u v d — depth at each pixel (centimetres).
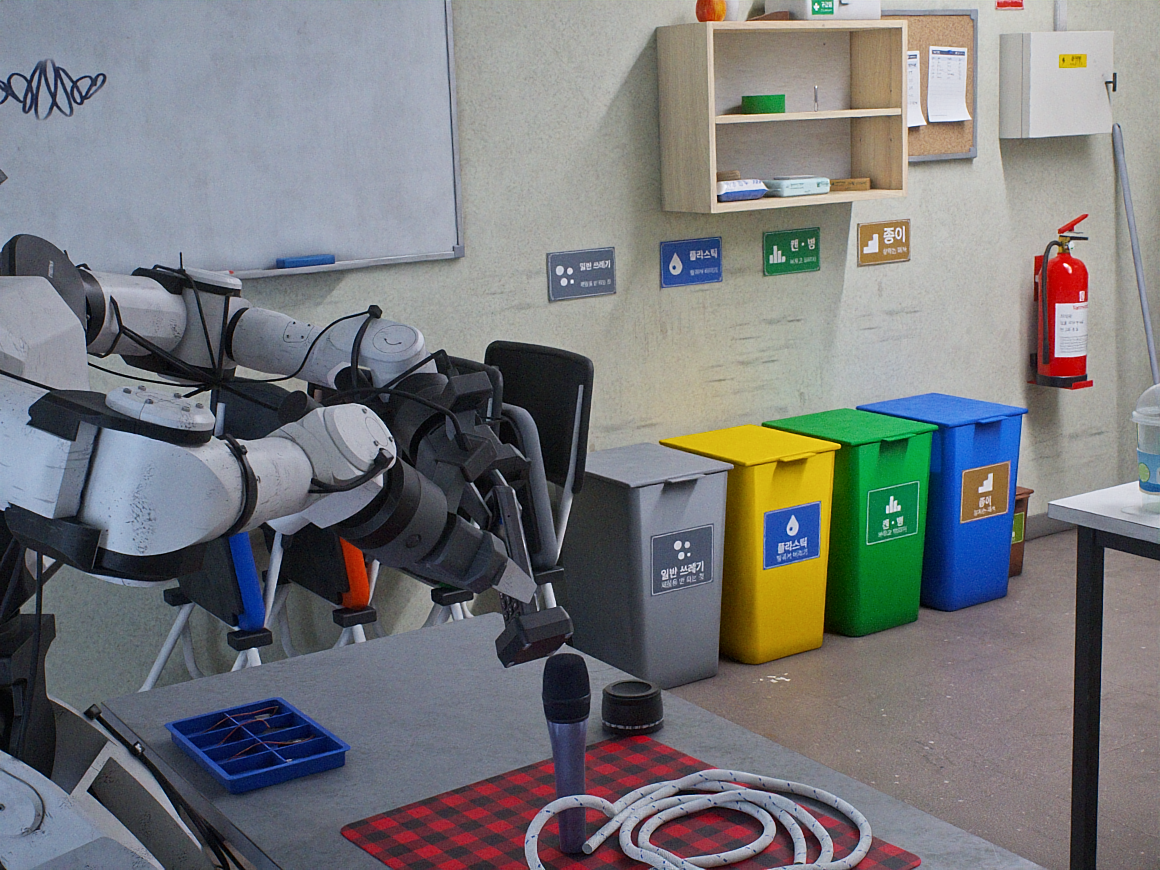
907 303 475.1
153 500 115.4
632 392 426.5
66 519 114.6
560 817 151.5
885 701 385.0
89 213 342.4
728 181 416.3
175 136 350.0
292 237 367.7
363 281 380.5
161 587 364.4
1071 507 261.4
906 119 436.4
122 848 149.0
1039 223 500.3
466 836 156.3
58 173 337.8
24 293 148.1
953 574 446.3
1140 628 429.0
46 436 113.3
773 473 403.5
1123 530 252.9
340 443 134.0
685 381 435.4
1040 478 517.0
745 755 173.3
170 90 348.0
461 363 359.4
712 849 151.6
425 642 214.2
